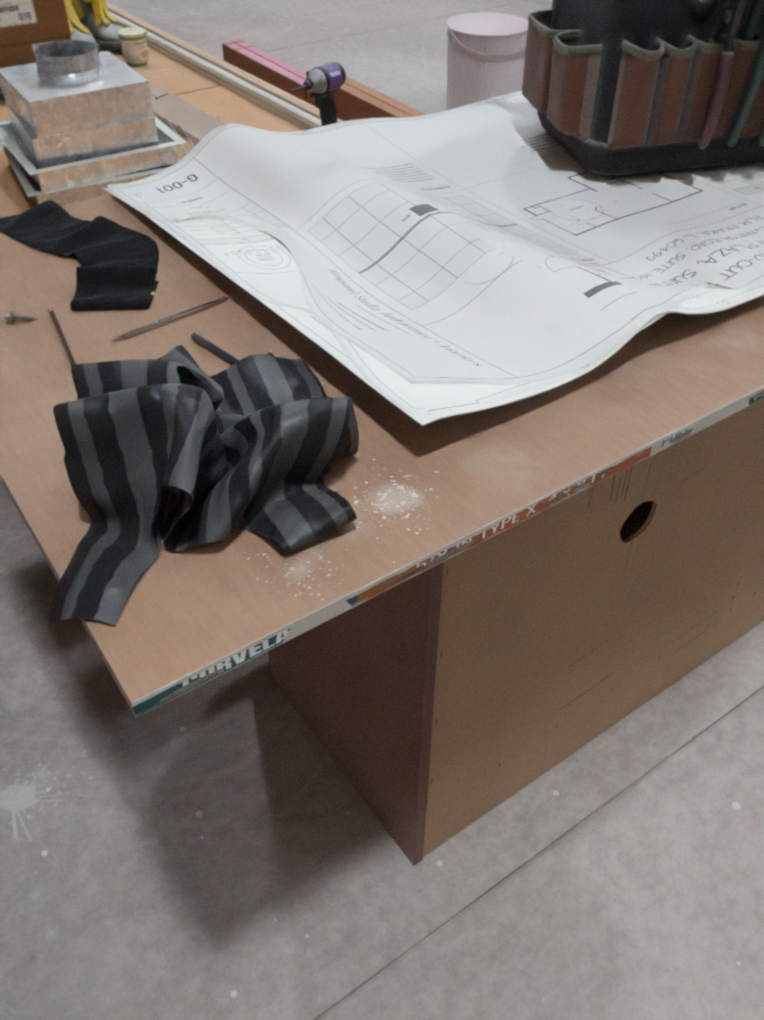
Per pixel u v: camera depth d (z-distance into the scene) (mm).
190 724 1457
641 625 1280
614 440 709
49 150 2137
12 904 1239
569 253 925
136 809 1345
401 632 987
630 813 1341
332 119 2271
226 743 1430
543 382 729
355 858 1289
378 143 1144
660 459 1027
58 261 933
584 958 1187
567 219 999
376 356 675
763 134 1021
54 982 1164
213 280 903
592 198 1044
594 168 1066
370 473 678
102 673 1533
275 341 817
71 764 1402
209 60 2975
